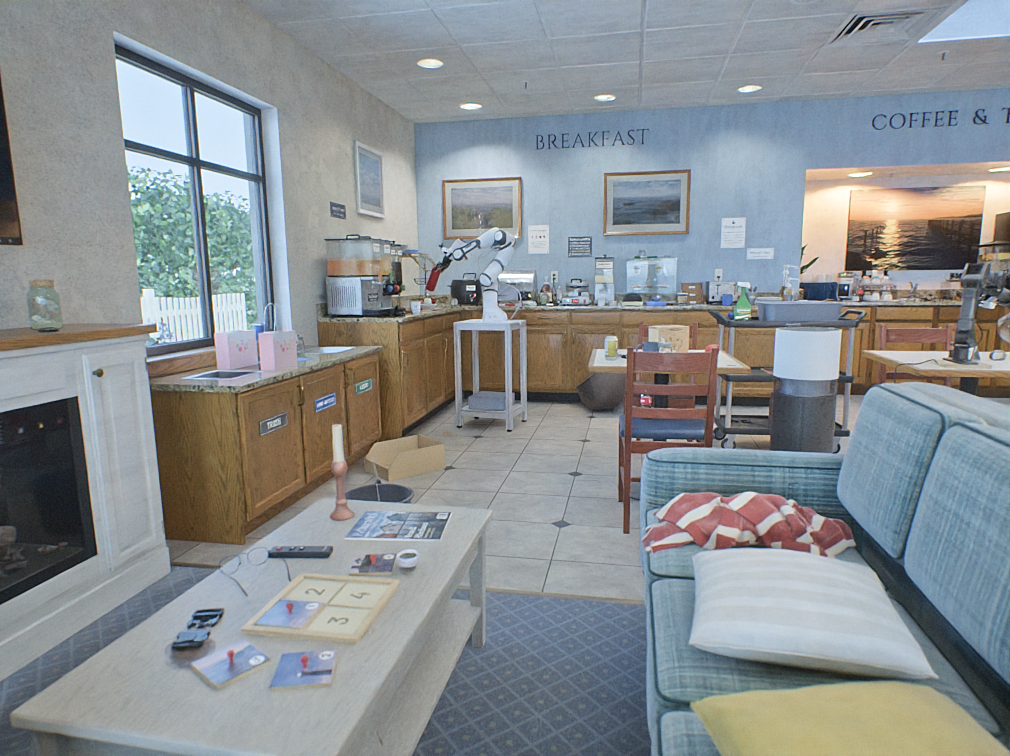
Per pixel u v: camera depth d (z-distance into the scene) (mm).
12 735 1673
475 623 2035
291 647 1274
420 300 6140
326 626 1340
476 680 1879
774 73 4977
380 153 5537
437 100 5623
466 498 3434
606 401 5408
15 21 2292
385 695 1274
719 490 2041
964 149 5589
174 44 3085
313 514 1995
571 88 5312
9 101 2276
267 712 1083
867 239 6446
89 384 2188
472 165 6420
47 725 1074
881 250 6438
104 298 2703
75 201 2554
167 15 3035
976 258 6289
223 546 2850
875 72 4991
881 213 6384
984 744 827
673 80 5127
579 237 6331
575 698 1794
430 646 1807
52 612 2082
